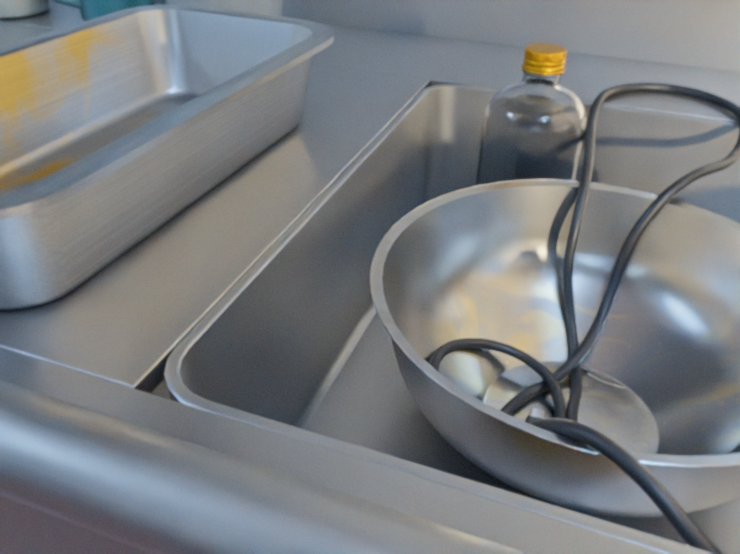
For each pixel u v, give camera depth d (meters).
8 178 0.421
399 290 0.430
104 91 0.492
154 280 0.334
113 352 0.289
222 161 0.409
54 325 0.304
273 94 0.441
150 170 0.344
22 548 0.268
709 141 0.537
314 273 0.413
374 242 0.515
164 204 0.367
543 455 0.302
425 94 0.570
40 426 0.237
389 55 0.656
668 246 0.473
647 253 0.483
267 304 0.360
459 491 0.233
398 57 0.651
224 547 0.209
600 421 0.438
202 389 0.312
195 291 0.327
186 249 0.358
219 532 0.210
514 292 0.500
